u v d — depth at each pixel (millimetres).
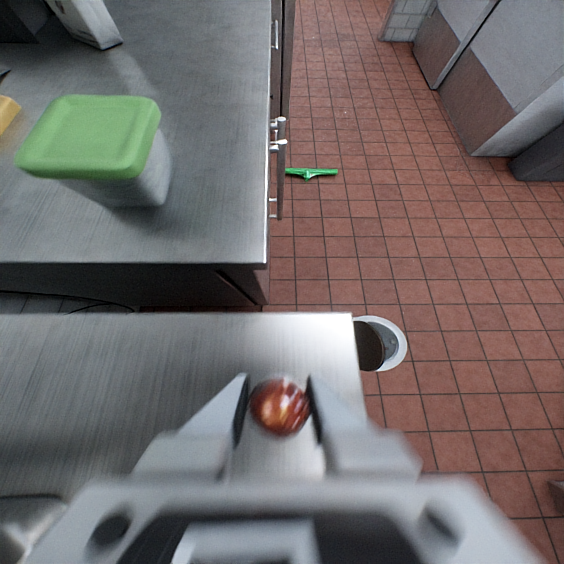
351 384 152
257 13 503
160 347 159
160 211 277
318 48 2088
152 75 395
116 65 405
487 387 964
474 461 859
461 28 1534
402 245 1243
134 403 145
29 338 159
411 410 922
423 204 1364
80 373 151
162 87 382
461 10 1533
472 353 1019
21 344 157
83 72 394
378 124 1662
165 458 54
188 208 280
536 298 1135
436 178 1454
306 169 1405
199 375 152
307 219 1298
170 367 154
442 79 1767
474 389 960
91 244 256
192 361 156
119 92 373
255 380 152
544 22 1114
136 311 1038
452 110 1692
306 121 1656
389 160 1511
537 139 1409
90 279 360
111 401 145
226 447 59
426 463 853
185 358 156
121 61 411
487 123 1413
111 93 372
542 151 1311
